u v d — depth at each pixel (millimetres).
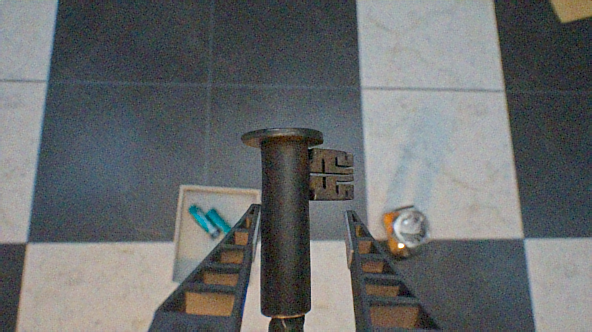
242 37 569
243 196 519
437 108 569
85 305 479
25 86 530
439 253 525
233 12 576
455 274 521
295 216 175
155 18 565
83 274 486
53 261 487
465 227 535
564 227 546
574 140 575
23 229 492
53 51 543
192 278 143
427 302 511
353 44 580
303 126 548
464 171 552
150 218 506
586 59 605
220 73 555
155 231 503
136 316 481
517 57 596
